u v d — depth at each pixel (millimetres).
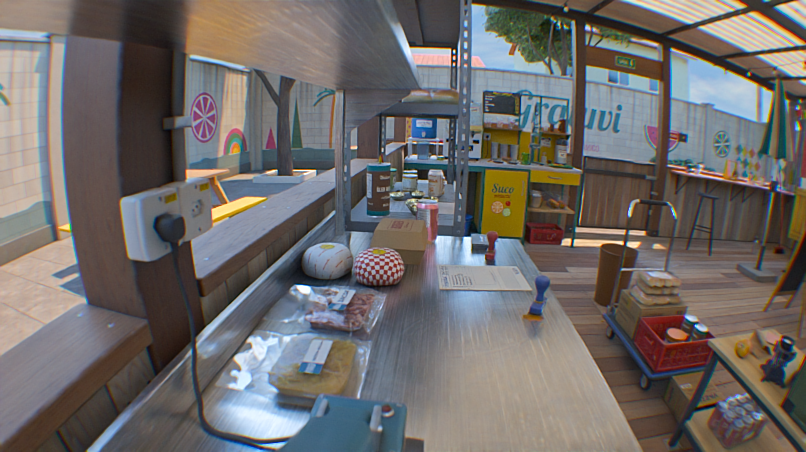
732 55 3420
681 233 4400
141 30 257
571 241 3943
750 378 796
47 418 207
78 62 321
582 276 3166
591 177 4428
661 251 3846
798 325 1820
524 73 8770
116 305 406
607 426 395
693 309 2400
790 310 2084
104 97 331
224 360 517
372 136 2366
